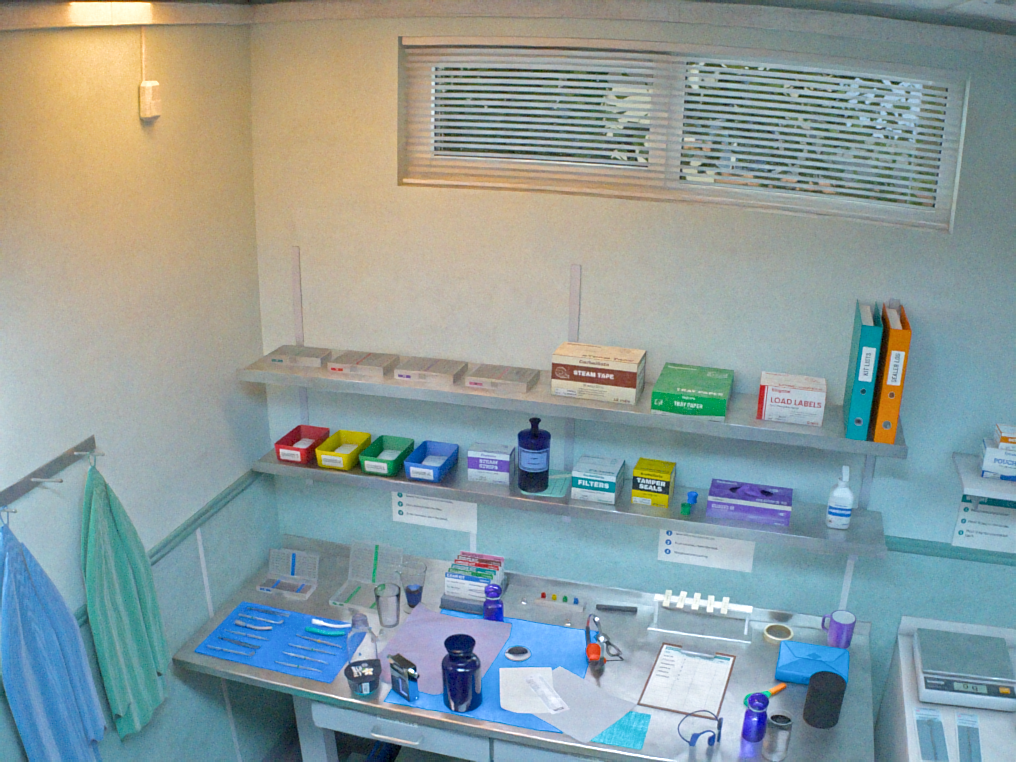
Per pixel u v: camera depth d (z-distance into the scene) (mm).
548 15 2467
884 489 2828
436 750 2594
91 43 2022
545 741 2463
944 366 2642
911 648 2918
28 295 1989
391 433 3128
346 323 3008
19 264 1942
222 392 2902
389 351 3013
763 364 2764
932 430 2723
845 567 2957
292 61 2701
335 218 2875
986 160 2392
